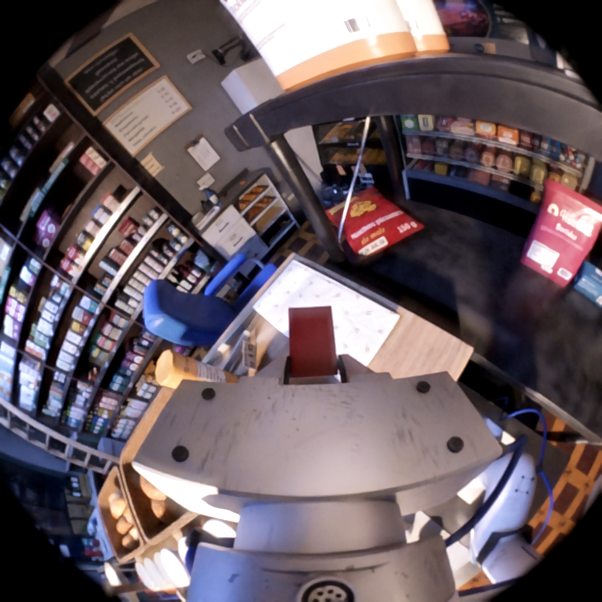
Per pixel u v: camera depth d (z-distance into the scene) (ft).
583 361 0.561
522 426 0.931
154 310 2.834
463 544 0.602
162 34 1.988
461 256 1.417
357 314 1.238
